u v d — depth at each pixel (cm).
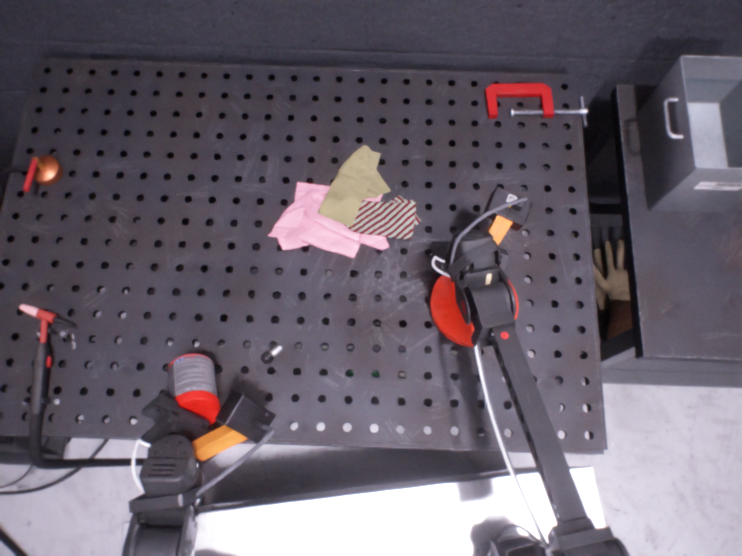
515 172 132.7
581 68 144.8
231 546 124.1
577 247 127.7
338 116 136.6
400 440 116.0
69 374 119.3
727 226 131.4
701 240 130.5
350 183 129.7
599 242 203.8
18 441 190.2
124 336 121.6
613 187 203.8
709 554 193.3
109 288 124.5
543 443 81.8
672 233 130.9
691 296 126.8
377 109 137.1
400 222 127.2
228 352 120.8
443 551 124.0
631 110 139.7
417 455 201.6
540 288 125.0
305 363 120.2
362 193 129.2
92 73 144.3
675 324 125.0
